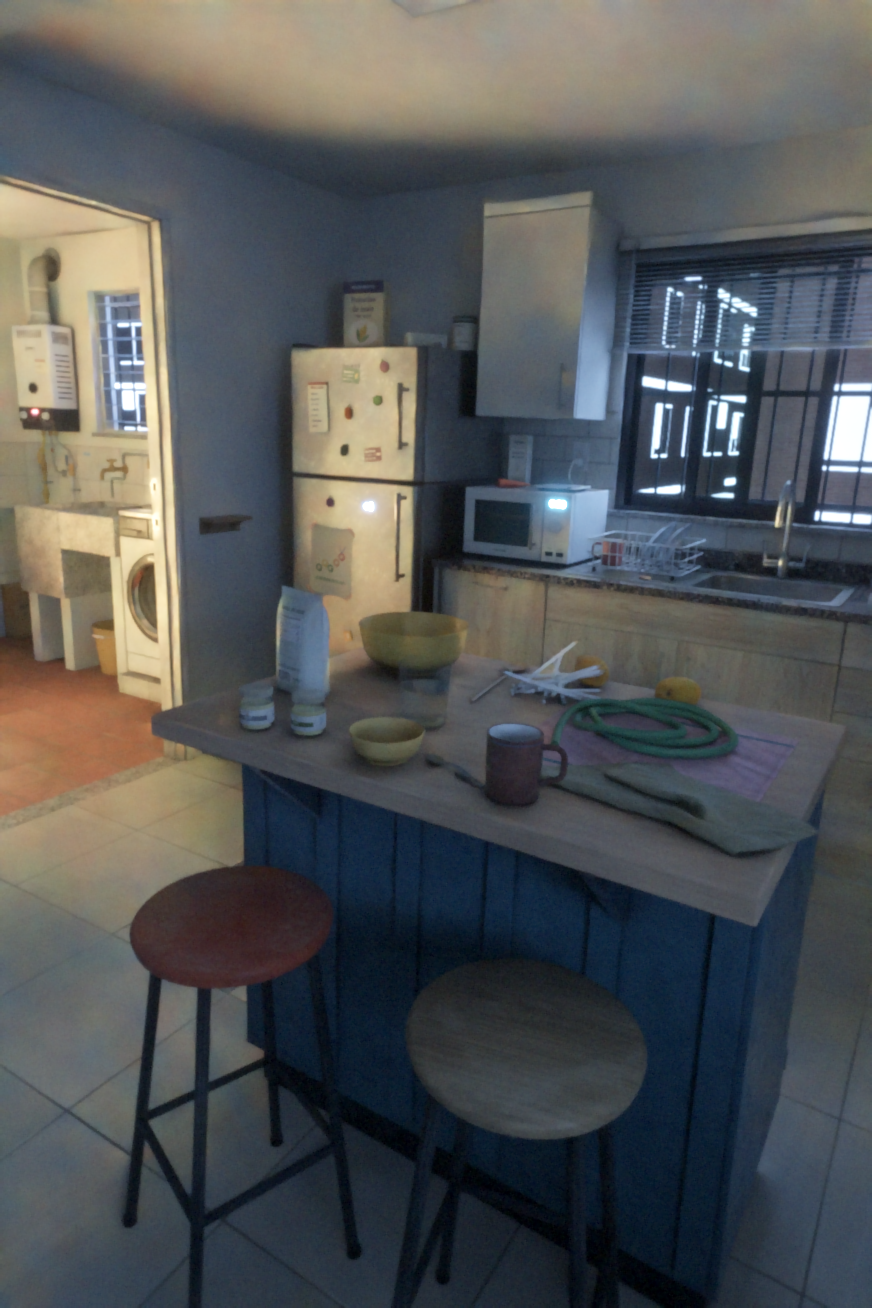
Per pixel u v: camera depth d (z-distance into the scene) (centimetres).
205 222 328.4
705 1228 132.8
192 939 130.6
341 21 222.5
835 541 313.1
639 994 131.9
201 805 321.7
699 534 338.5
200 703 157.9
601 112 278.1
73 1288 144.7
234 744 140.8
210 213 329.8
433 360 319.3
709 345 326.6
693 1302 141.1
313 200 375.2
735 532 331.1
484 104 274.3
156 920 135.2
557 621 314.1
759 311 307.7
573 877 134.1
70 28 234.1
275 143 319.9
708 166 312.1
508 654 327.7
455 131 299.7
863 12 211.1
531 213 315.4
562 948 137.8
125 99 283.2
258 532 378.5
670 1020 129.9
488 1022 114.6
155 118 299.5
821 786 134.5
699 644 287.3
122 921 246.7
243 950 128.2
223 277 339.8
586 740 145.5
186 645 351.7
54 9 183.2
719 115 278.3
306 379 340.3
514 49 234.8
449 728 149.2
